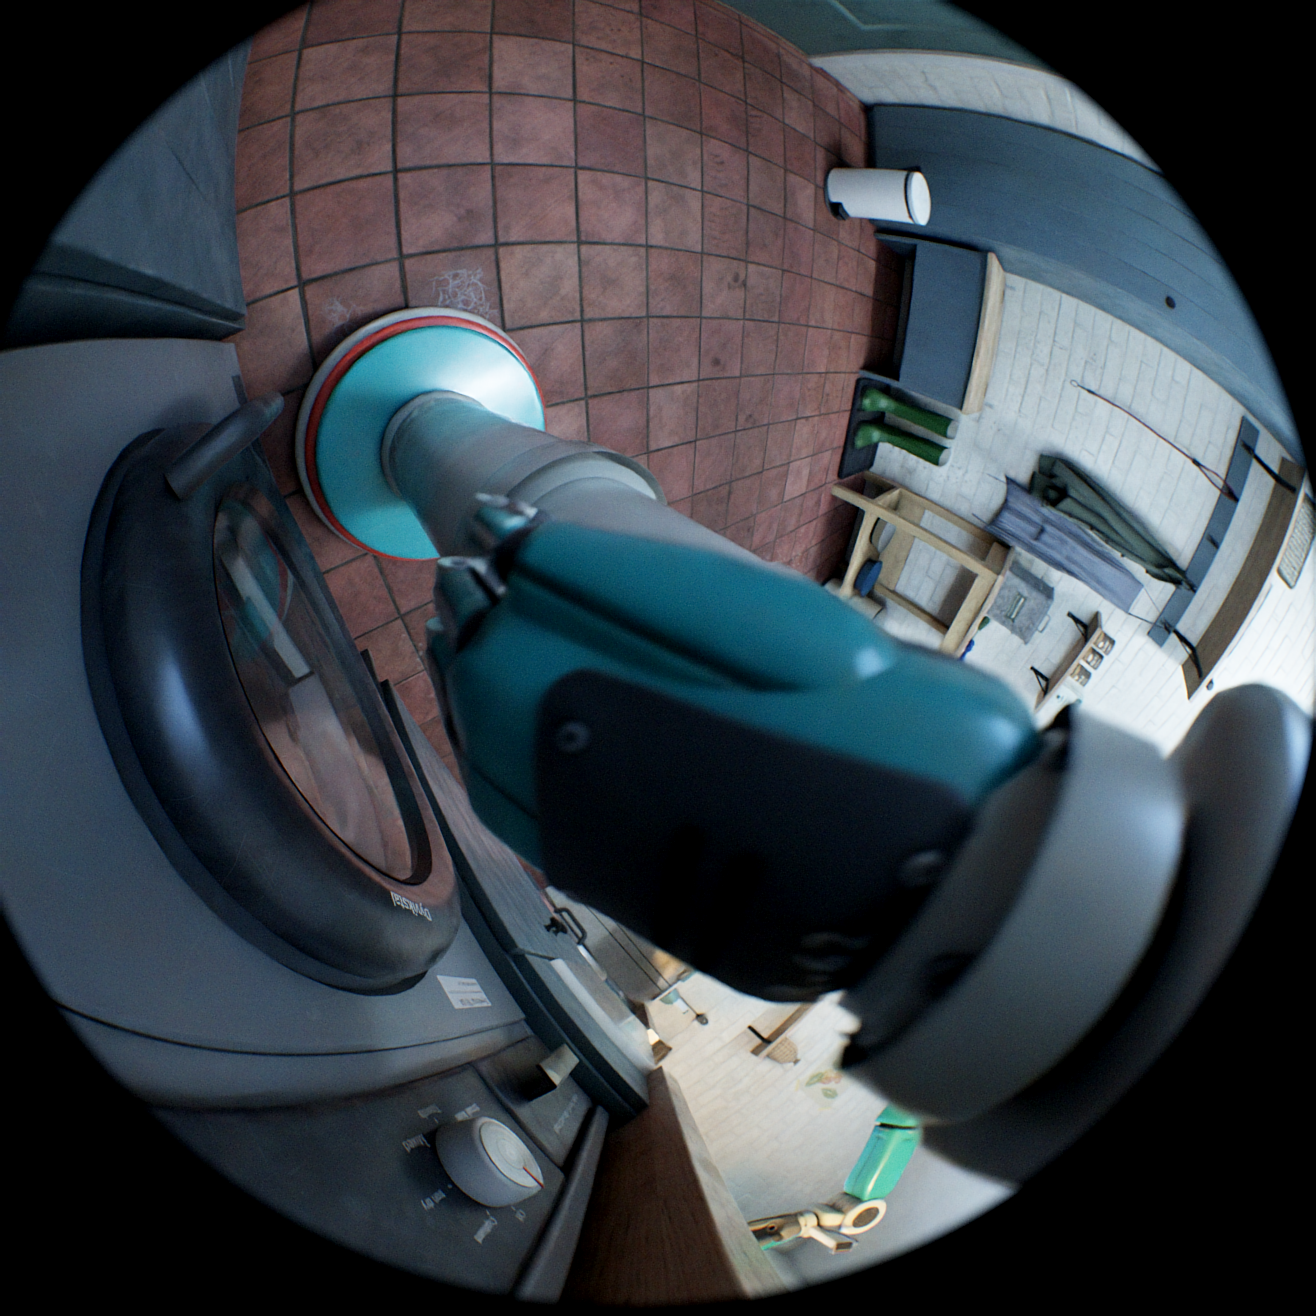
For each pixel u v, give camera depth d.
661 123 0.437
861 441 1.452
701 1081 1.225
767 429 1.148
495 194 0.422
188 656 0.093
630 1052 0.390
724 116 0.462
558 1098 0.183
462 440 0.309
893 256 1.035
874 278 1.049
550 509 0.228
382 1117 0.058
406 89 0.207
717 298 0.785
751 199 0.647
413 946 0.156
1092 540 0.935
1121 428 0.689
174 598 0.093
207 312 0.180
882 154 0.620
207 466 0.113
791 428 1.218
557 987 0.397
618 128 0.417
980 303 0.776
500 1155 0.064
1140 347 0.460
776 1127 0.937
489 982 0.303
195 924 0.061
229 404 0.290
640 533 0.198
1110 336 0.554
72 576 0.056
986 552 1.428
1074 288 0.525
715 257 0.712
